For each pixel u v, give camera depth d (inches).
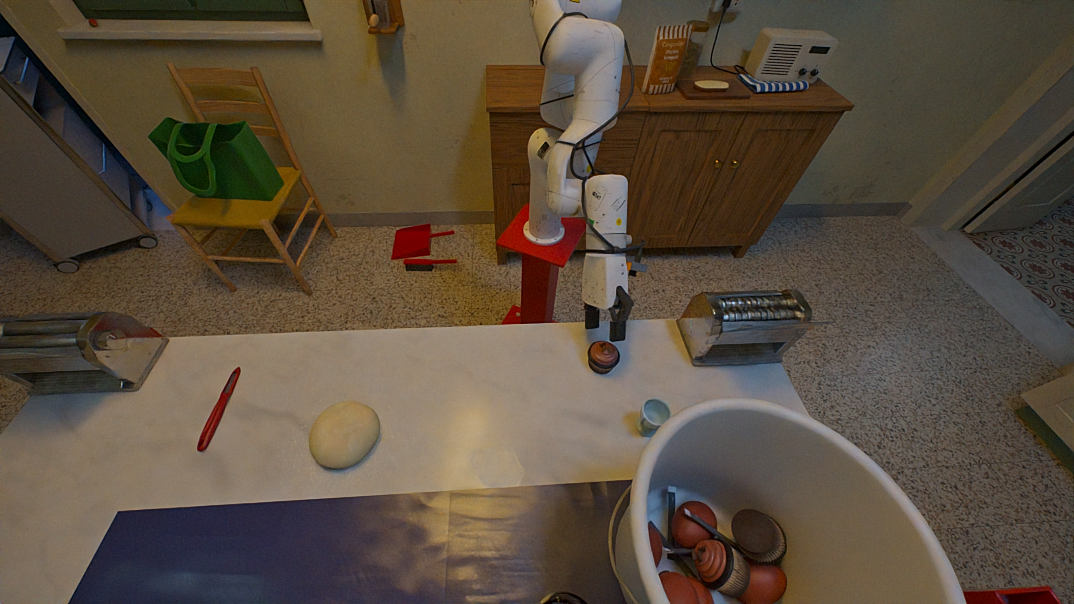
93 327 26.01
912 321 74.92
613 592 22.03
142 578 21.89
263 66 62.32
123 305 72.59
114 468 25.59
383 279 78.39
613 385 30.36
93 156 72.85
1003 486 55.93
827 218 94.79
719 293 30.57
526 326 33.77
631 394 29.91
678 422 17.17
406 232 87.45
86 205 71.78
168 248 82.48
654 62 55.07
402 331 33.10
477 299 75.68
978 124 78.38
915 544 14.85
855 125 76.86
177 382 29.60
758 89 58.83
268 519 23.90
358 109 68.48
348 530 23.63
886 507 15.83
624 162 63.42
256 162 60.81
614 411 29.00
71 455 26.04
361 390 29.56
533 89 58.31
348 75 64.13
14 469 25.40
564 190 28.36
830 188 88.71
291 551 22.88
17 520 23.58
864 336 72.35
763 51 58.89
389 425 27.89
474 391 29.74
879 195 91.23
